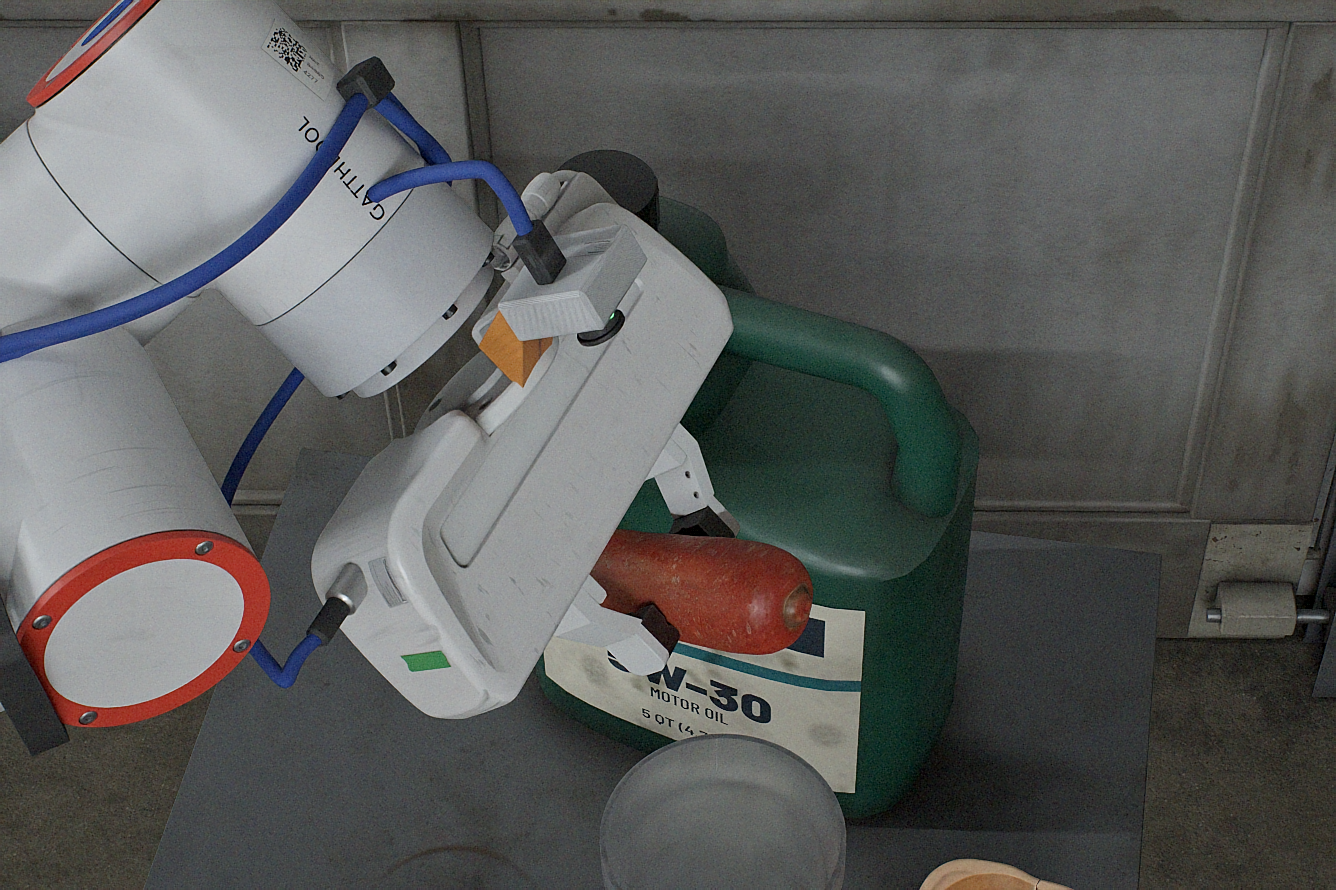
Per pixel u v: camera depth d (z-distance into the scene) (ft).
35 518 2.463
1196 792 6.281
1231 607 6.310
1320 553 6.323
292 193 2.593
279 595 4.252
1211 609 6.337
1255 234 5.481
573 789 3.991
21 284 2.656
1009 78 5.226
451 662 2.687
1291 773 6.310
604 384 2.930
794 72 5.231
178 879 3.901
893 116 5.313
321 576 2.742
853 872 3.882
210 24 2.619
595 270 2.643
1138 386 5.913
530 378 2.803
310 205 2.667
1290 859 6.151
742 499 3.499
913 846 3.910
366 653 2.754
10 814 6.317
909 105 5.289
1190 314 5.729
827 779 3.839
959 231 5.556
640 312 2.999
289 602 4.242
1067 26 5.090
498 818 3.959
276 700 4.114
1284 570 6.324
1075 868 3.878
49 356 2.586
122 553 2.419
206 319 5.834
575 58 5.220
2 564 2.458
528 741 4.051
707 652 3.717
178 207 2.653
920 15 5.055
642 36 5.171
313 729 4.075
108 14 2.769
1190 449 6.044
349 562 2.702
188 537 2.448
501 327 2.731
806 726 3.751
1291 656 6.540
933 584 3.586
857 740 3.753
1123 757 4.006
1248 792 6.277
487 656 2.706
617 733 3.998
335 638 4.192
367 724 4.079
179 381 5.996
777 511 3.495
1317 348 5.741
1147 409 5.971
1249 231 5.482
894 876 3.876
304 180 2.605
